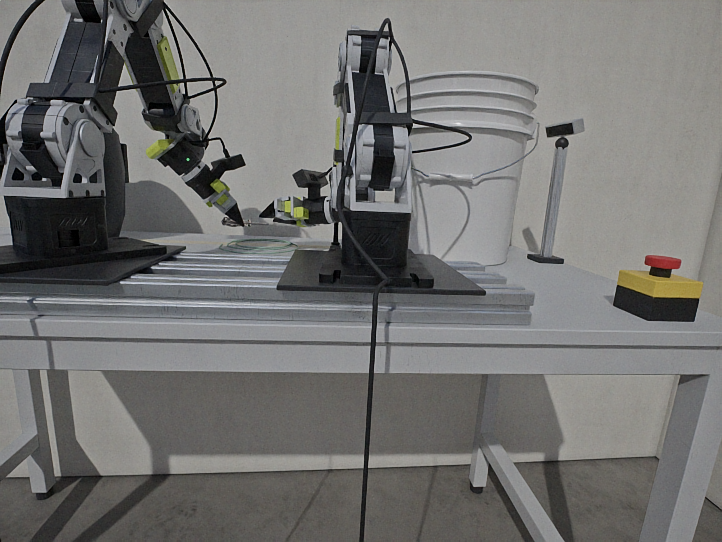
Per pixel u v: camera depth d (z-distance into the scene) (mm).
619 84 1185
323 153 1134
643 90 1197
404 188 514
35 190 444
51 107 449
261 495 1236
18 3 973
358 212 476
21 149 439
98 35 518
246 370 448
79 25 522
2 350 420
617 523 1191
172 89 707
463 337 450
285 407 1291
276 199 785
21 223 448
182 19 1022
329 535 1107
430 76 752
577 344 464
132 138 1070
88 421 1228
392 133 481
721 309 1275
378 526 1145
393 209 483
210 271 498
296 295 436
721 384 506
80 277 403
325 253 613
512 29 1117
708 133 1250
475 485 1280
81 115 475
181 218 1129
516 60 1137
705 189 1291
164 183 1104
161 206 1116
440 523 1165
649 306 505
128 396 1225
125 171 967
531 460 1446
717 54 1198
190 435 1276
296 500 1224
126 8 540
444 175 763
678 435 545
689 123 1236
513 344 459
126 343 430
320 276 431
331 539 1094
